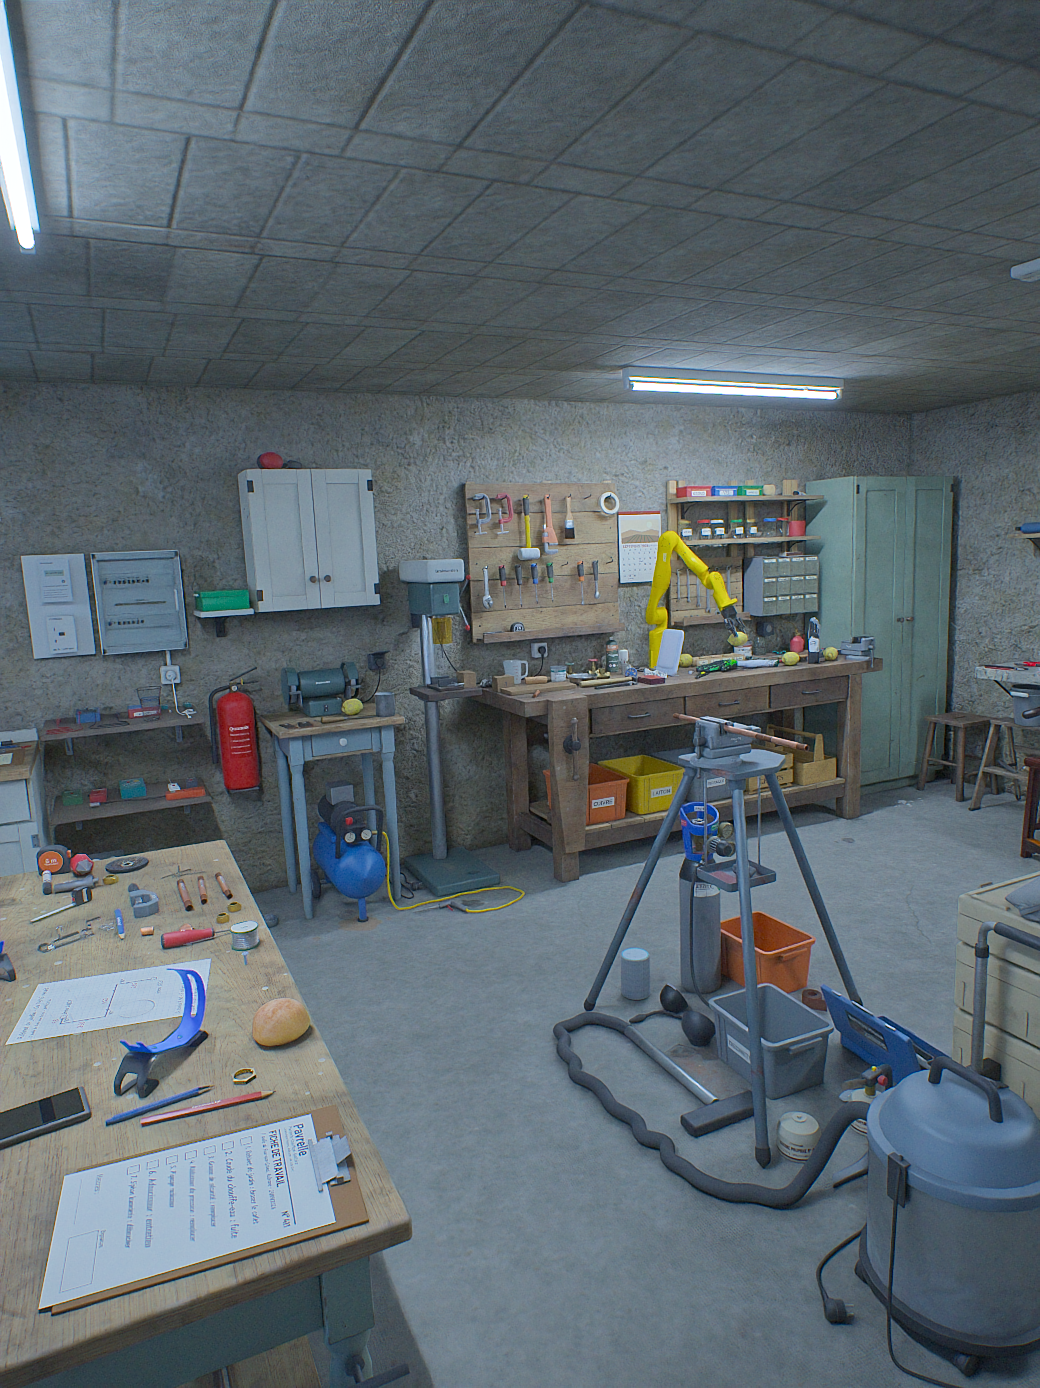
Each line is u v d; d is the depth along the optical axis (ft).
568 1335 5.724
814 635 15.399
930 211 6.924
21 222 5.645
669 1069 8.475
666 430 15.839
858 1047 8.636
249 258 7.323
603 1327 5.772
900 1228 5.504
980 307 9.930
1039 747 16.558
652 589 15.498
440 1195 7.036
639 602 16.079
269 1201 3.347
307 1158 3.581
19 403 11.573
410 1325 5.850
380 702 12.657
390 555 13.962
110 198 6.019
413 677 14.380
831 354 12.115
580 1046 9.071
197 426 12.532
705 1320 5.790
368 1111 8.151
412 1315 5.927
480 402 14.282
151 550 12.480
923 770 17.572
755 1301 5.919
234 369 11.439
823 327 10.558
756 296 9.110
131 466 12.222
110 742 12.542
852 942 11.142
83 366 10.894
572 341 10.724
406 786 14.564
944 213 6.979
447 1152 7.542
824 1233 6.475
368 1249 3.190
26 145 4.935
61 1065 4.358
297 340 10.094
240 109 4.920
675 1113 7.929
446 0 4.034
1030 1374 5.313
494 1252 6.435
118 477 12.159
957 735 16.828
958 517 17.593
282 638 13.409
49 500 11.849
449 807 14.914
